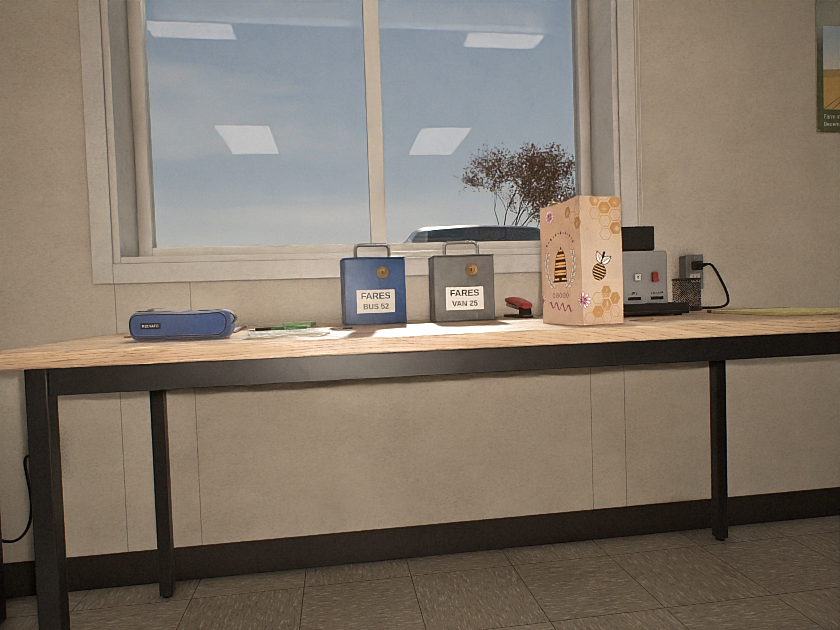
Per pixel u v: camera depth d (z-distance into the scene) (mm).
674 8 1863
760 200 1928
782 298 1950
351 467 1752
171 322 1097
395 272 1511
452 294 1512
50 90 1599
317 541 1741
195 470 1685
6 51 1580
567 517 1857
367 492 1761
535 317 1603
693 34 1876
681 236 1890
